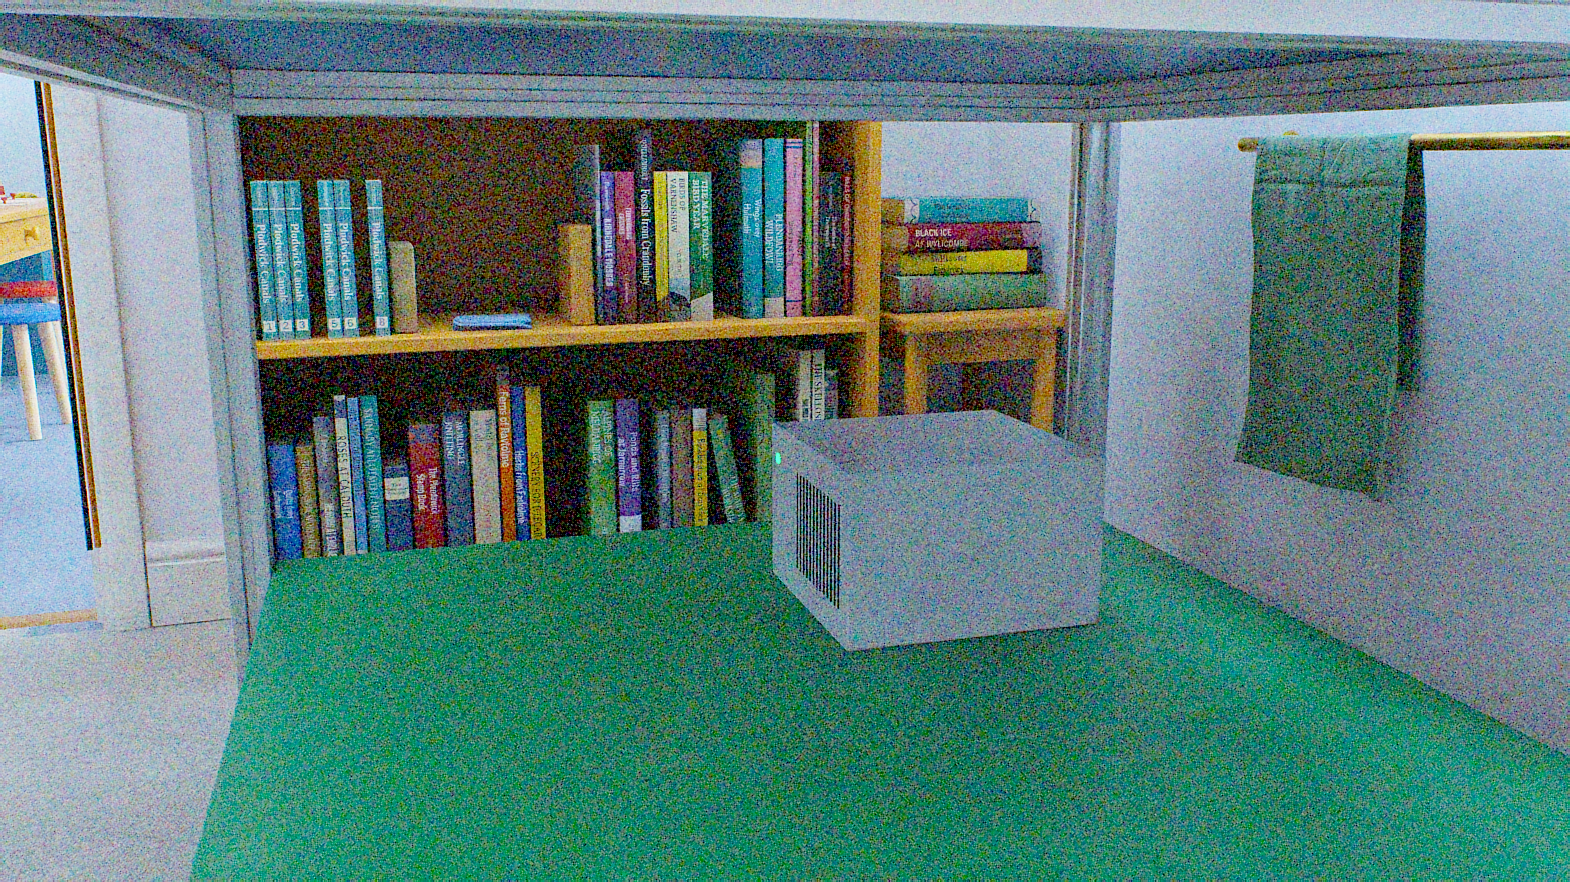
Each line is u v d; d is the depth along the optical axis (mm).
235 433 1306
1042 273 1923
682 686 1045
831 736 955
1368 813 844
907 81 1430
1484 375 1220
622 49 1017
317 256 1805
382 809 848
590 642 1140
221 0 351
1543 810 848
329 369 1839
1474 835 816
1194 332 1637
